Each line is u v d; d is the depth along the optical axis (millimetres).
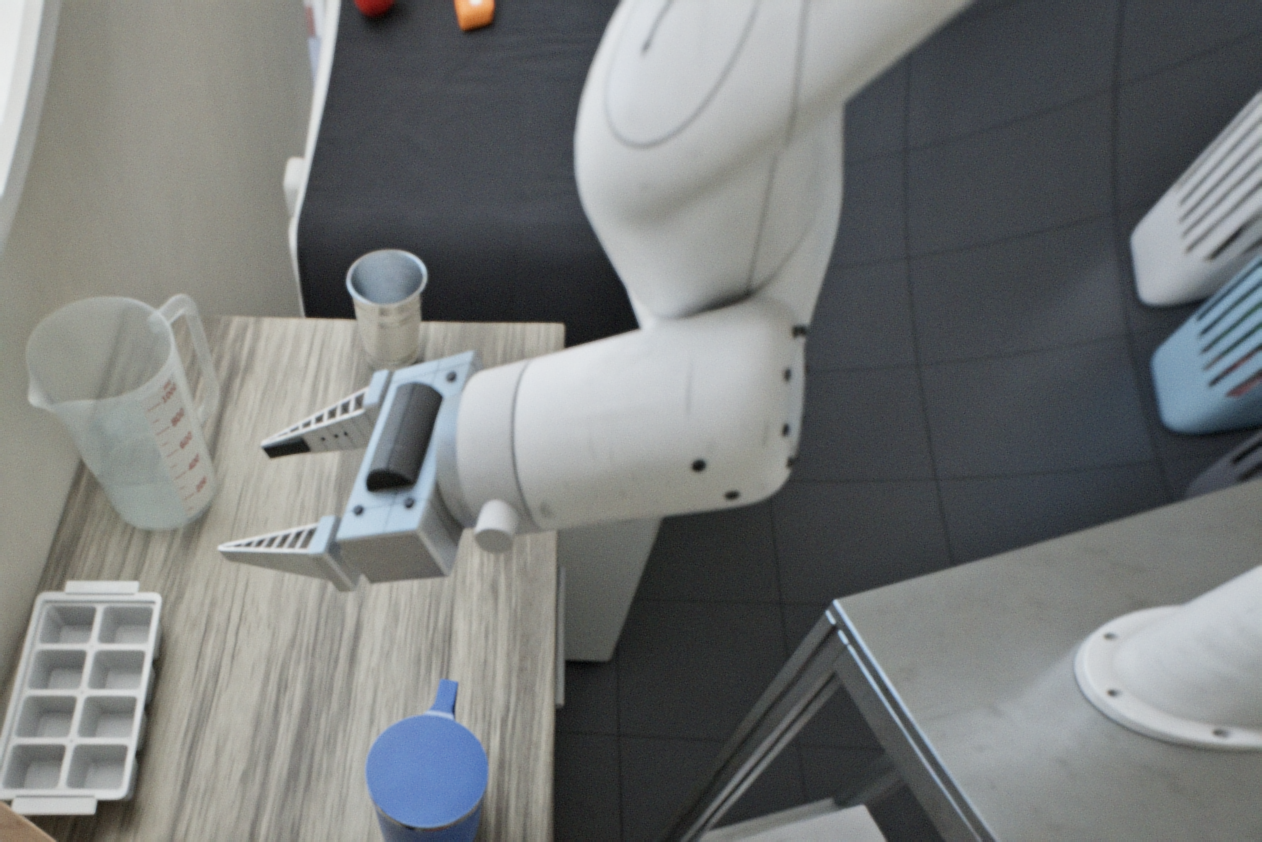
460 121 1018
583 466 342
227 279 1248
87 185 837
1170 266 1987
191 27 1116
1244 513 770
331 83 1056
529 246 934
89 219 839
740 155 269
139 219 948
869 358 2049
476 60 1058
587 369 338
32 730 677
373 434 422
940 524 1831
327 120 1031
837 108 299
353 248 951
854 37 254
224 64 1231
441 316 986
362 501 402
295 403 844
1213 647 645
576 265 937
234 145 1269
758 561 1816
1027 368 1994
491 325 879
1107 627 721
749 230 300
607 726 1659
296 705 691
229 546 463
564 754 1636
